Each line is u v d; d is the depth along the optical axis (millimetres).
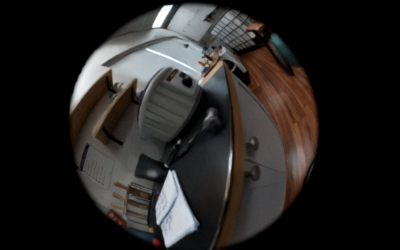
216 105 218
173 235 91
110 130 450
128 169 463
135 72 857
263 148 229
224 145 140
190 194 151
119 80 632
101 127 325
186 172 206
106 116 349
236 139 141
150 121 318
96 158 348
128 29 883
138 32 1198
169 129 344
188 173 196
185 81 263
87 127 362
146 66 979
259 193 158
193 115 318
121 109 523
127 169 459
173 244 82
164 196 217
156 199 316
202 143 203
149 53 1124
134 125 599
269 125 403
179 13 1483
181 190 174
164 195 219
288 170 453
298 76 478
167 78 254
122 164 453
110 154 428
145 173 299
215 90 260
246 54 1760
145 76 911
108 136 434
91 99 363
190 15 1571
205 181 138
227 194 91
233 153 124
